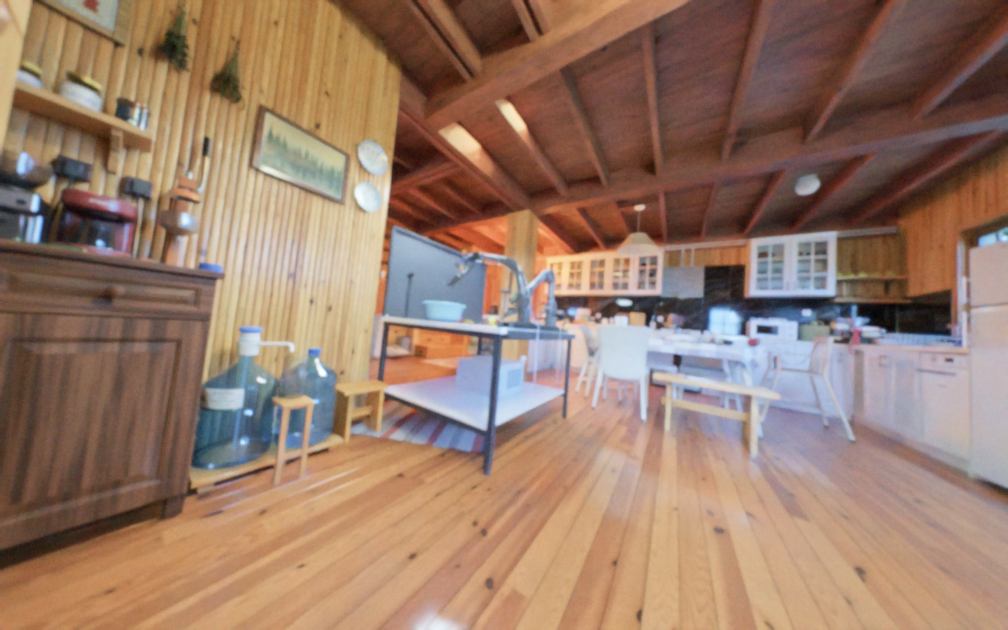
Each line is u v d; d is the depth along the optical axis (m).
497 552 0.874
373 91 1.841
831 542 1.061
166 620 0.611
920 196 3.073
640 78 1.980
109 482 0.783
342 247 1.709
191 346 0.903
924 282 2.969
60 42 0.917
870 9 1.471
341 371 1.736
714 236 4.425
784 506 1.278
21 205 0.785
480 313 2.930
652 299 4.858
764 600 0.790
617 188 3.097
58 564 0.712
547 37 1.570
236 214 1.296
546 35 1.576
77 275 0.728
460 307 1.830
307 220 1.544
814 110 2.065
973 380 1.789
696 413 2.827
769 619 0.736
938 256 2.824
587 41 1.509
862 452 2.105
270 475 1.164
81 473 0.744
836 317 3.582
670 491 1.318
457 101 2.001
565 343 5.135
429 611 0.679
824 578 0.887
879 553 1.024
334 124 1.641
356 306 1.800
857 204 3.354
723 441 2.072
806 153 2.230
